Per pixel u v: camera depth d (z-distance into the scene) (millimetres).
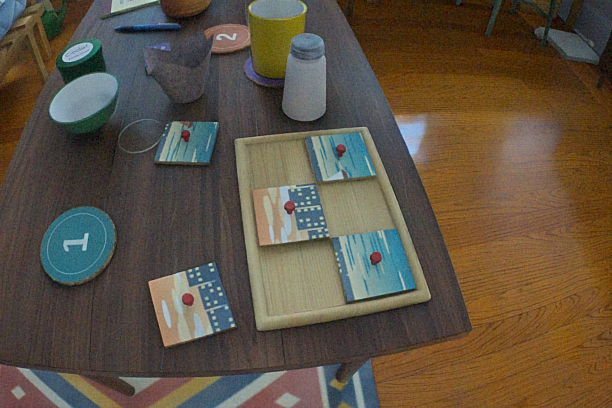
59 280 353
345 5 1663
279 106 524
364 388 712
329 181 438
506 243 921
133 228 402
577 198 1016
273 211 409
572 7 1720
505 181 1048
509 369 719
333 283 368
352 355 329
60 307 339
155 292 353
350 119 512
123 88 550
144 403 673
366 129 489
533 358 728
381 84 1292
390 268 372
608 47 1254
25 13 1147
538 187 1038
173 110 517
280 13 538
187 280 363
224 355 326
